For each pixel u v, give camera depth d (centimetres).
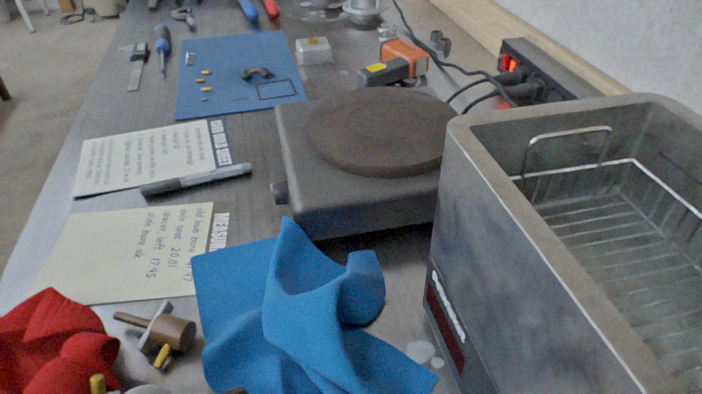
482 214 27.5
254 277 47.1
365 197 47.5
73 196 57.6
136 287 46.5
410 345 40.9
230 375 38.7
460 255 31.7
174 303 45.0
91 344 35.8
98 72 86.8
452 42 94.7
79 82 292.4
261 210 55.4
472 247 29.6
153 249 50.6
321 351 36.5
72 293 46.0
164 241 51.5
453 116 56.2
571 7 69.5
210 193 58.1
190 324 40.7
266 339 39.8
